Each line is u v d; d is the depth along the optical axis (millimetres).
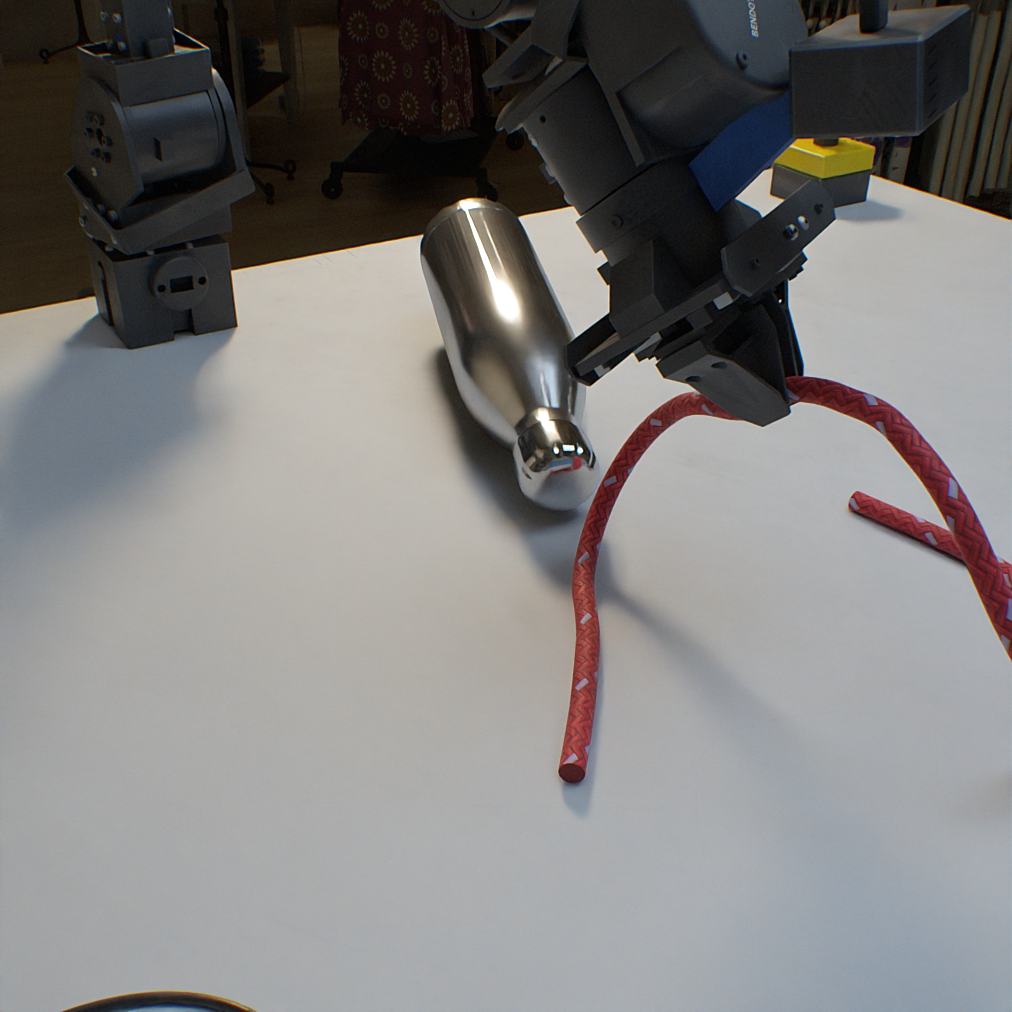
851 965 408
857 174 1136
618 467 604
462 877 441
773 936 419
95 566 615
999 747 501
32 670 543
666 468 706
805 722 514
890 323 898
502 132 5017
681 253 474
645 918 425
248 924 422
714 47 406
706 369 480
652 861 448
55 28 6336
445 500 673
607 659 551
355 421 757
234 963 408
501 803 473
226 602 589
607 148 468
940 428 751
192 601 589
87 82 766
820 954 412
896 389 799
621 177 470
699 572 612
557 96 467
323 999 396
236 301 932
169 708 521
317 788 480
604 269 512
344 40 3837
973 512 444
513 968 407
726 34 410
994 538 641
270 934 419
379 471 702
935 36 393
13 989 399
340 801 474
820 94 407
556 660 550
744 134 449
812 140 1152
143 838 457
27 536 640
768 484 690
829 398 484
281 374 817
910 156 2689
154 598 591
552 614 581
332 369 824
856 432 746
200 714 518
